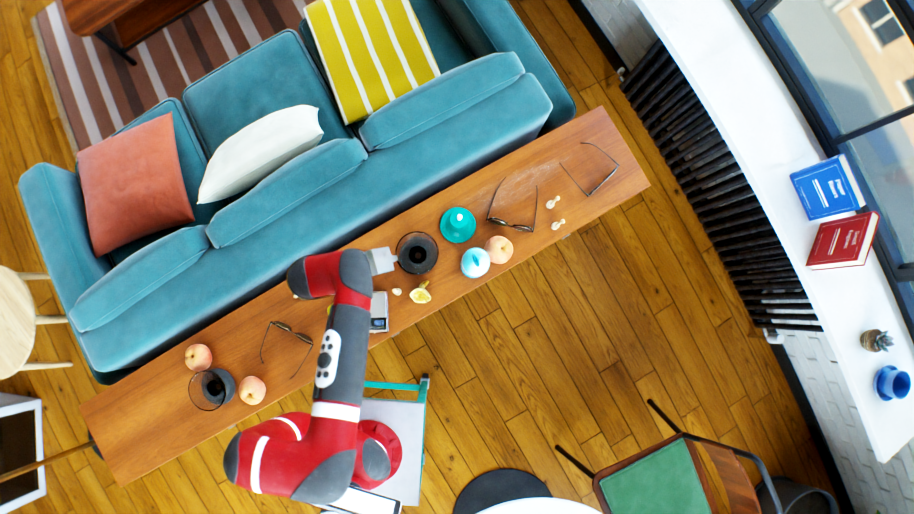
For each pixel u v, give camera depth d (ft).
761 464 4.506
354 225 4.958
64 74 7.333
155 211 5.437
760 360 7.403
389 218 5.561
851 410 6.094
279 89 6.009
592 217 5.058
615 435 7.249
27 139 7.253
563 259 7.406
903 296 4.745
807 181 4.658
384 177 4.798
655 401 7.304
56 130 7.281
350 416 3.050
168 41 7.429
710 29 4.989
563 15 7.687
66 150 7.264
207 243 4.700
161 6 6.926
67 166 7.247
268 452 2.882
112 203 5.369
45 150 7.252
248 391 4.576
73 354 7.042
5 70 7.323
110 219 5.390
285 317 4.887
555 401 7.258
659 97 6.189
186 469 6.991
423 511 7.079
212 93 5.963
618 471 5.719
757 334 7.431
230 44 7.456
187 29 7.453
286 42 6.081
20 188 5.257
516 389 7.274
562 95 5.531
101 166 5.396
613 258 7.434
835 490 7.237
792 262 4.940
